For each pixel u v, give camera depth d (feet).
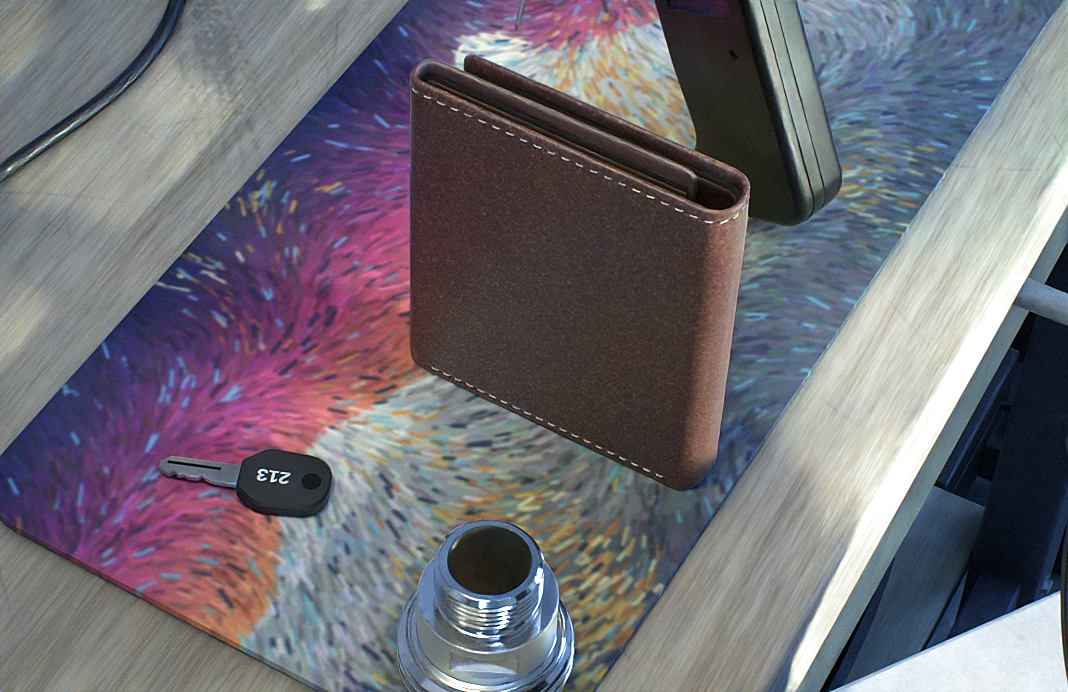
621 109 2.774
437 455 2.502
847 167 2.739
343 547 2.436
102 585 2.414
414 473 2.489
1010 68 2.833
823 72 2.818
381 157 2.721
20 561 2.425
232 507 2.457
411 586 2.414
